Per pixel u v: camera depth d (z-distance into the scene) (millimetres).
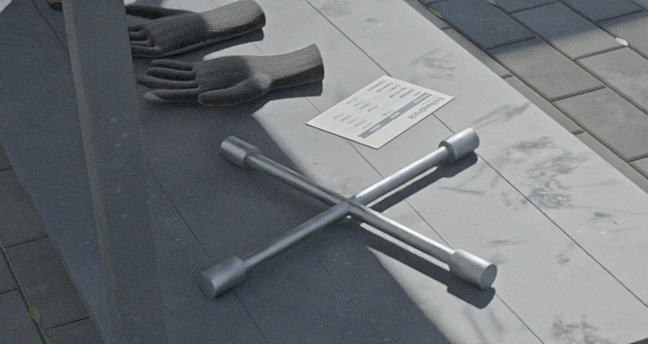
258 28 1931
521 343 1329
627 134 2060
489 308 1377
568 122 2098
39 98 1803
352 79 1802
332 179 1597
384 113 1718
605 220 1497
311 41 1902
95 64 978
